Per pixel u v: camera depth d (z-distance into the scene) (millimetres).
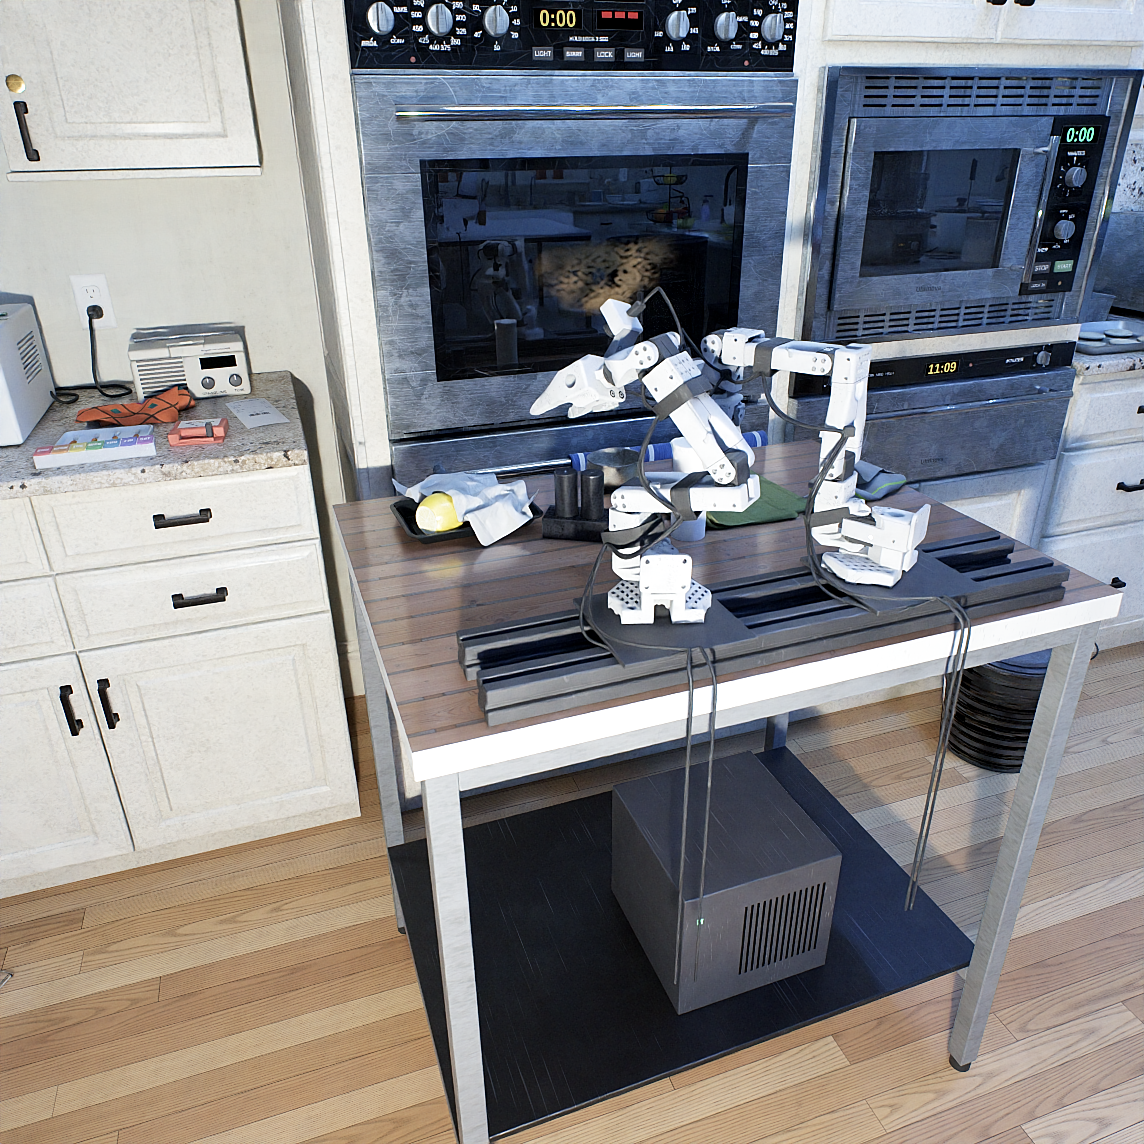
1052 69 1673
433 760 812
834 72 1540
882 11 1535
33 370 1706
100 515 1491
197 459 1479
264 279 1970
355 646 2408
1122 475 2202
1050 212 1798
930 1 1566
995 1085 1424
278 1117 1395
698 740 2238
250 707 1730
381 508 1342
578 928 1439
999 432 1990
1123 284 2490
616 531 931
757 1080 1437
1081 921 1718
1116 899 1766
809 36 1533
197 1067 1473
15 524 1455
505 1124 1153
